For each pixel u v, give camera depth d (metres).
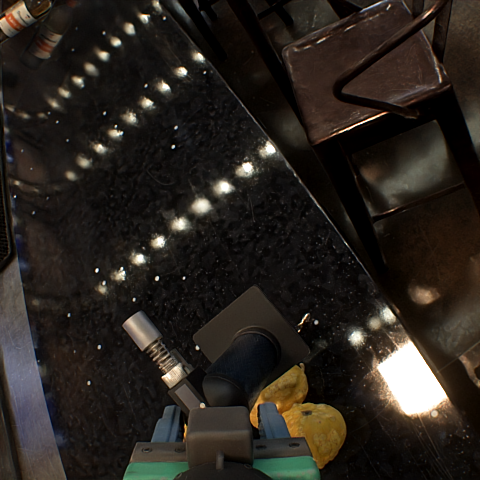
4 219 0.901
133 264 0.637
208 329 0.386
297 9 2.196
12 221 0.891
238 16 1.432
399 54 0.920
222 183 0.601
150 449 0.186
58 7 1.168
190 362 0.536
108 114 0.801
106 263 0.668
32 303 0.738
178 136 0.677
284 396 0.413
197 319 0.551
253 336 0.355
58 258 0.736
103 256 0.676
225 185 0.597
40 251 0.772
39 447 0.643
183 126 0.679
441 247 1.464
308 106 0.996
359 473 0.397
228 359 0.290
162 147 0.688
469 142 0.981
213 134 0.640
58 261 0.734
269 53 1.582
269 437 0.215
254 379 0.280
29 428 0.668
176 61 0.749
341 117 0.945
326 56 1.023
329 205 1.738
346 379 0.436
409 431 0.388
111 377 0.592
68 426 0.605
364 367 0.431
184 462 0.174
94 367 0.614
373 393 0.418
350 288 0.465
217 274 0.557
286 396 0.414
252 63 2.219
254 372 0.287
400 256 1.530
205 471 0.147
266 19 2.288
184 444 0.192
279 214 0.540
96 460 0.560
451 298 1.394
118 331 0.611
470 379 1.280
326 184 1.775
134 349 0.586
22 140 0.963
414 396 0.397
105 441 0.562
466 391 1.275
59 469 0.608
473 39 1.628
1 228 0.891
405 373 0.408
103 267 0.668
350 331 0.450
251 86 2.166
